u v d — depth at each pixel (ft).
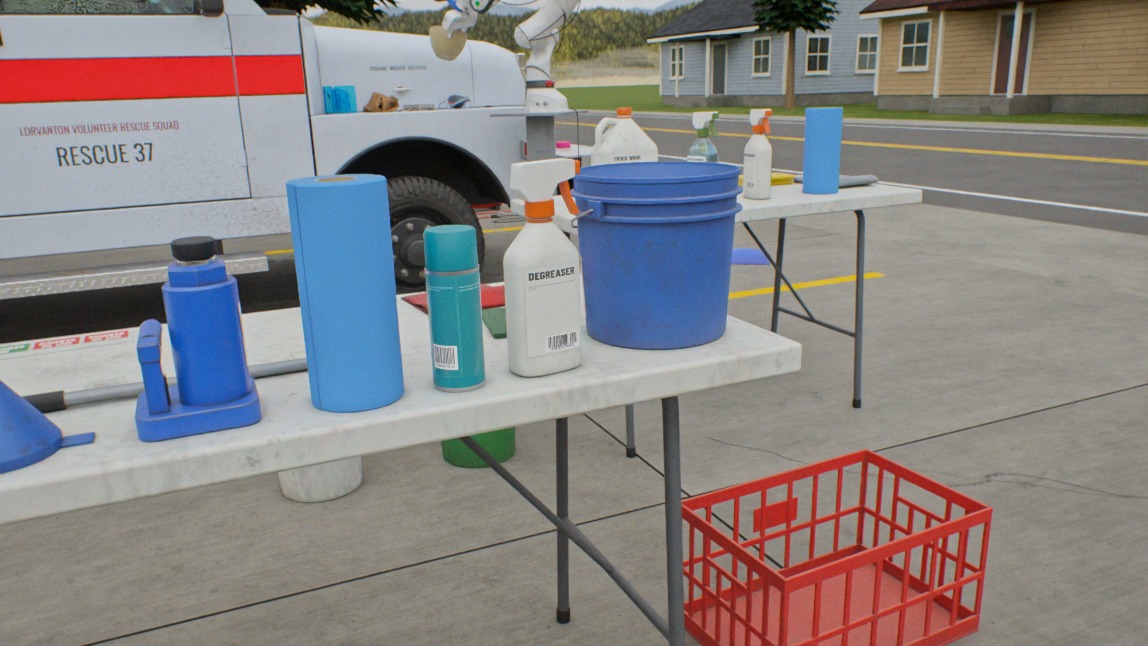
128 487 2.908
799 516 7.301
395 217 13.599
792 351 3.940
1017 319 12.859
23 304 15.822
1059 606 5.967
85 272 11.479
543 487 7.976
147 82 11.502
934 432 8.918
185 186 11.998
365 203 3.105
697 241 3.769
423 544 7.045
